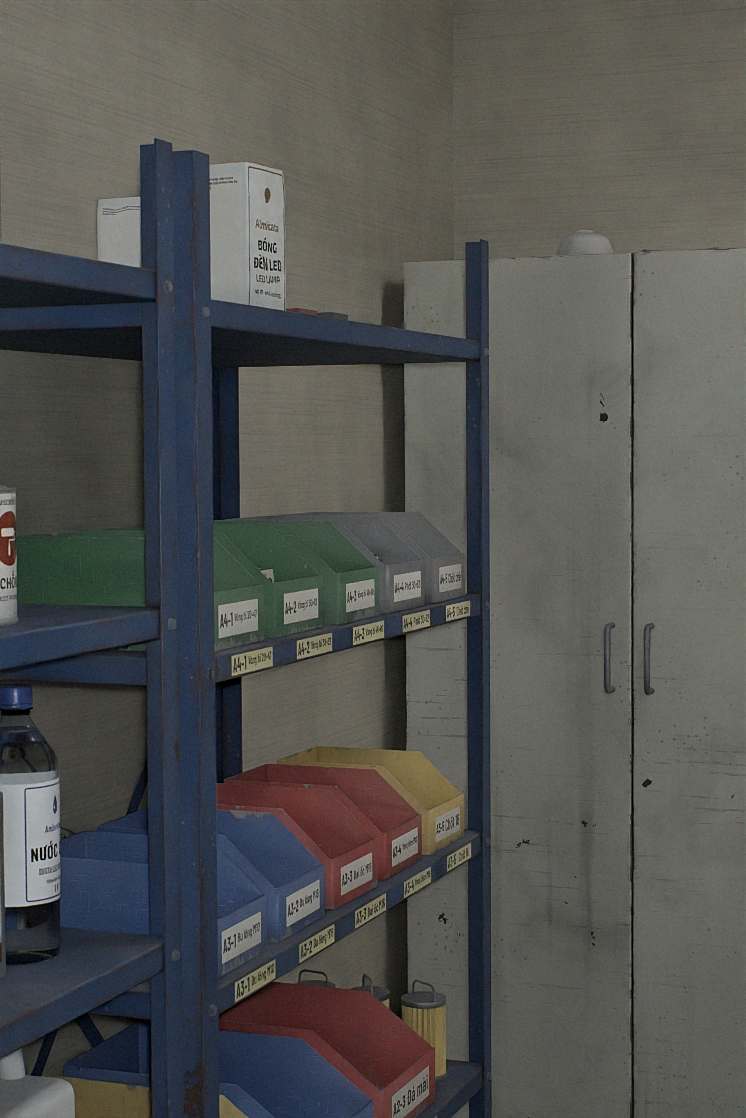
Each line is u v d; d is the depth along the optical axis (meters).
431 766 3.001
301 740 3.530
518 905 3.816
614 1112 3.768
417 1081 2.812
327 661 3.639
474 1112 3.075
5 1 2.584
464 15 4.243
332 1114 2.674
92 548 2.207
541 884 3.797
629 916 3.739
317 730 3.598
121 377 2.891
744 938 3.663
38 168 2.666
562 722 3.766
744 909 3.660
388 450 3.920
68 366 2.747
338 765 2.897
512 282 3.758
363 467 3.795
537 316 3.744
